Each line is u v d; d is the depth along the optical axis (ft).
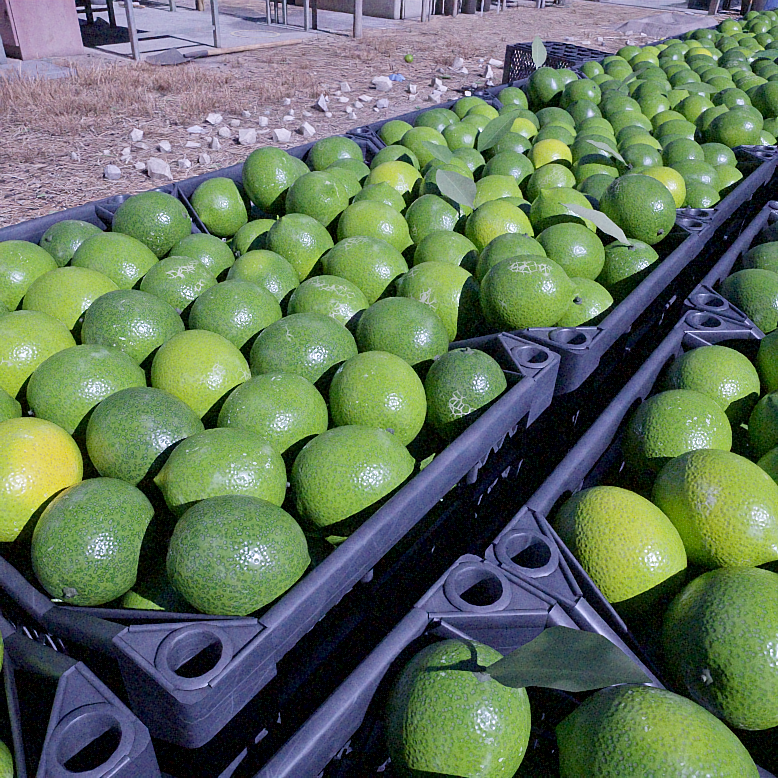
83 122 10.159
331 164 2.905
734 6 30.274
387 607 1.444
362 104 12.194
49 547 1.154
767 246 2.296
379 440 1.350
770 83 4.077
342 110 11.746
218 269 2.170
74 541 1.152
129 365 1.583
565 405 1.833
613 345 2.107
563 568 1.157
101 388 1.514
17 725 0.964
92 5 21.726
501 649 1.125
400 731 0.936
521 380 1.618
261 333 1.722
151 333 1.707
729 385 1.644
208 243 2.168
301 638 1.195
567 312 1.994
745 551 1.234
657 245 2.643
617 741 0.876
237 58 14.401
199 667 1.073
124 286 2.040
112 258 2.028
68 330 1.744
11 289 1.943
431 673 0.942
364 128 3.424
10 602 1.422
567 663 0.838
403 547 1.622
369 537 1.199
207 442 1.270
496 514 1.849
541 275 1.841
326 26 20.102
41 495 1.303
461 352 1.629
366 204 2.355
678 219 2.551
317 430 1.500
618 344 2.099
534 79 4.224
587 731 0.910
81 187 8.117
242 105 11.271
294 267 2.249
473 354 1.618
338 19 21.477
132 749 0.886
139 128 10.343
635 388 1.612
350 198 2.662
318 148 3.047
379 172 2.736
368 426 1.393
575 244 2.188
